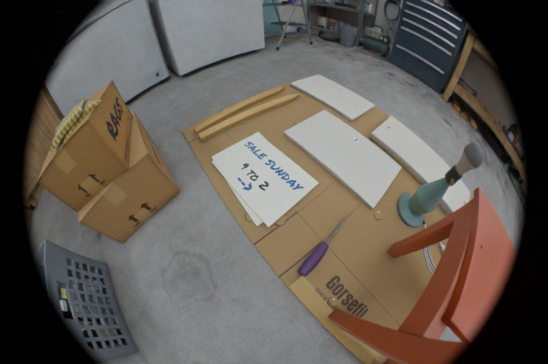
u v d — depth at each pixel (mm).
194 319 318
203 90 860
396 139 574
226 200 490
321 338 294
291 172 525
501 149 601
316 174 530
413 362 53
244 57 1148
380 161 535
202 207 484
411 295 315
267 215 456
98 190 281
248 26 937
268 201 477
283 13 1521
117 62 617
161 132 681
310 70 964
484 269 76
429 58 881
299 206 476
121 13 357
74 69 361
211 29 810
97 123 209
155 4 491
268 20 1452
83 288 199
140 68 786
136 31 552
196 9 624
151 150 429
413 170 504
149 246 415
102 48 448
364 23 1436
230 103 758
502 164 583
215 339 293
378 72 1054
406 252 323
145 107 844
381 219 444
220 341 291
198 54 910
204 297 352
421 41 824
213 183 521
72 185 209
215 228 451
